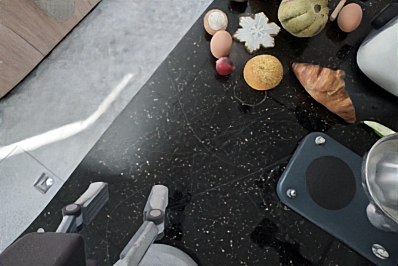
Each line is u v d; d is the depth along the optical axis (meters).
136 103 0.439
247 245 0.380
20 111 1.349
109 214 0.386
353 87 0.462
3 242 1.175
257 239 0.383
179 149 0.418
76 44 1.478
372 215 0.373
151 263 0.327
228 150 0.421
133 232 0.380
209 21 0.458
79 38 1.493
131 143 0.419
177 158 0.414
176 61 0.465
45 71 1.425
